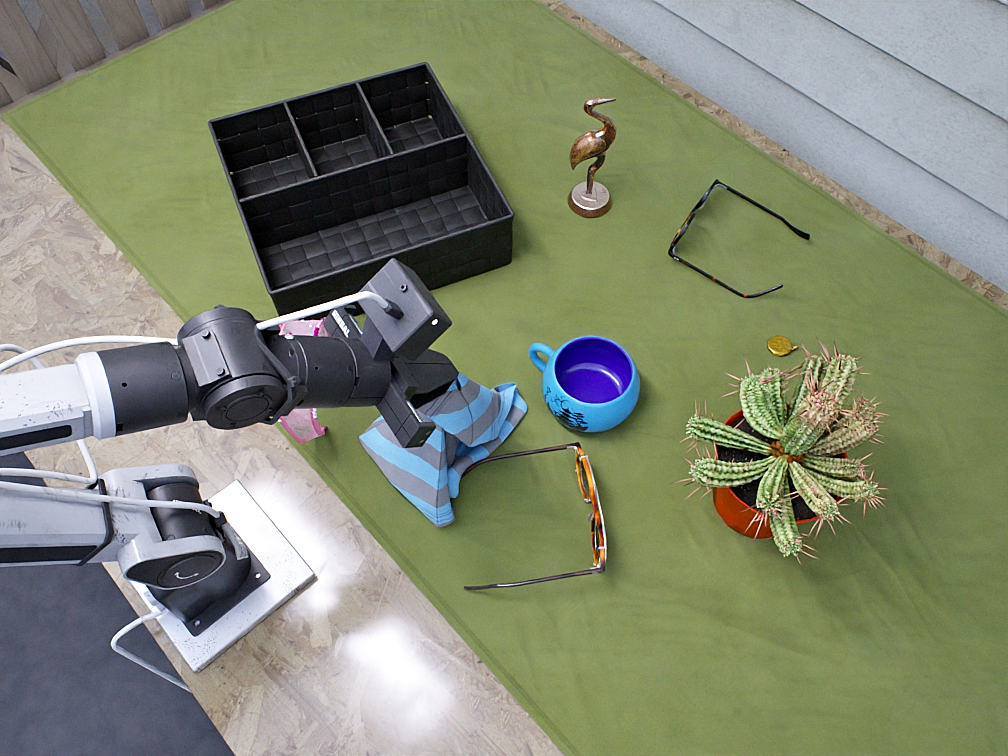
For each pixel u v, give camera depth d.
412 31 1.268
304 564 0.825
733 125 1.168
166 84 1.202
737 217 1.079
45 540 0.596
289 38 1.257
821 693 0.777
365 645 0.797
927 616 0.815
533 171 1.119
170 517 0.689
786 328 0.989
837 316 0.999
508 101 1.189
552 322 0.992
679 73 1.329
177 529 0.685
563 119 1.171
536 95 1.196
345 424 0.919
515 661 0.790
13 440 0.501
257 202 0.979
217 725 0.760
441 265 0.979
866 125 1.124
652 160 1.131
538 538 0.853
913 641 0.802
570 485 0.883
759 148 1.144
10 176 1.108
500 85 1.207
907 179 1.134
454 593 0.823
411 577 0.831
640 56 1.242
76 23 1.980
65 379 0.521
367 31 1.267
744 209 1.086
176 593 0.738
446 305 1.004
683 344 0.977
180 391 0.541
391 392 0.666
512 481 0.885
